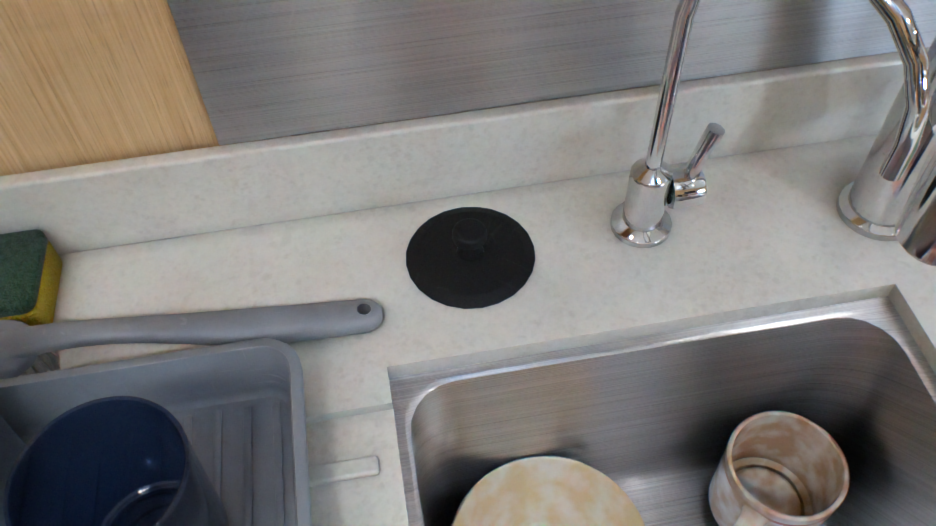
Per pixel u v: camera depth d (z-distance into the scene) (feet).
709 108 1.853
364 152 1.777
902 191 1.724
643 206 1.760
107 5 1.465
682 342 1.736
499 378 1.719
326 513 1.502
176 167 1.719
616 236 1.847
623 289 1.760
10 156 1.685
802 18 1.740
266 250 1.854
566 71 1.741
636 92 1.802
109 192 1.740
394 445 1.581
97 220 1.797
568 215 1.893
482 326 1.712
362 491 1.526
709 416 2.038
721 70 1.814
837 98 1.899
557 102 1.789
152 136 1.707
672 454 2.164
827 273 1.771
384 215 1.909
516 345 1.681
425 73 1.682
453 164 1.851
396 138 1.761
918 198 1.039
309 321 1.664
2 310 1.645
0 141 1.652
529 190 1.945
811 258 1.797
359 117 1.741
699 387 1.908
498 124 1.780
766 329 1.753
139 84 1.604
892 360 1.754
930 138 1.607
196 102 1.660
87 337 1.577
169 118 1.679
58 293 1.796
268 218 1.883
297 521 1.316
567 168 1.925
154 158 1.718
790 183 1.935
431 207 1.920
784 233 1.842
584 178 1.964
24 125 1.632
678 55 1.480
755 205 1.896
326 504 1.512
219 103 1.651
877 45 1.837
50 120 1.633
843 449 2.015
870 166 1.753
